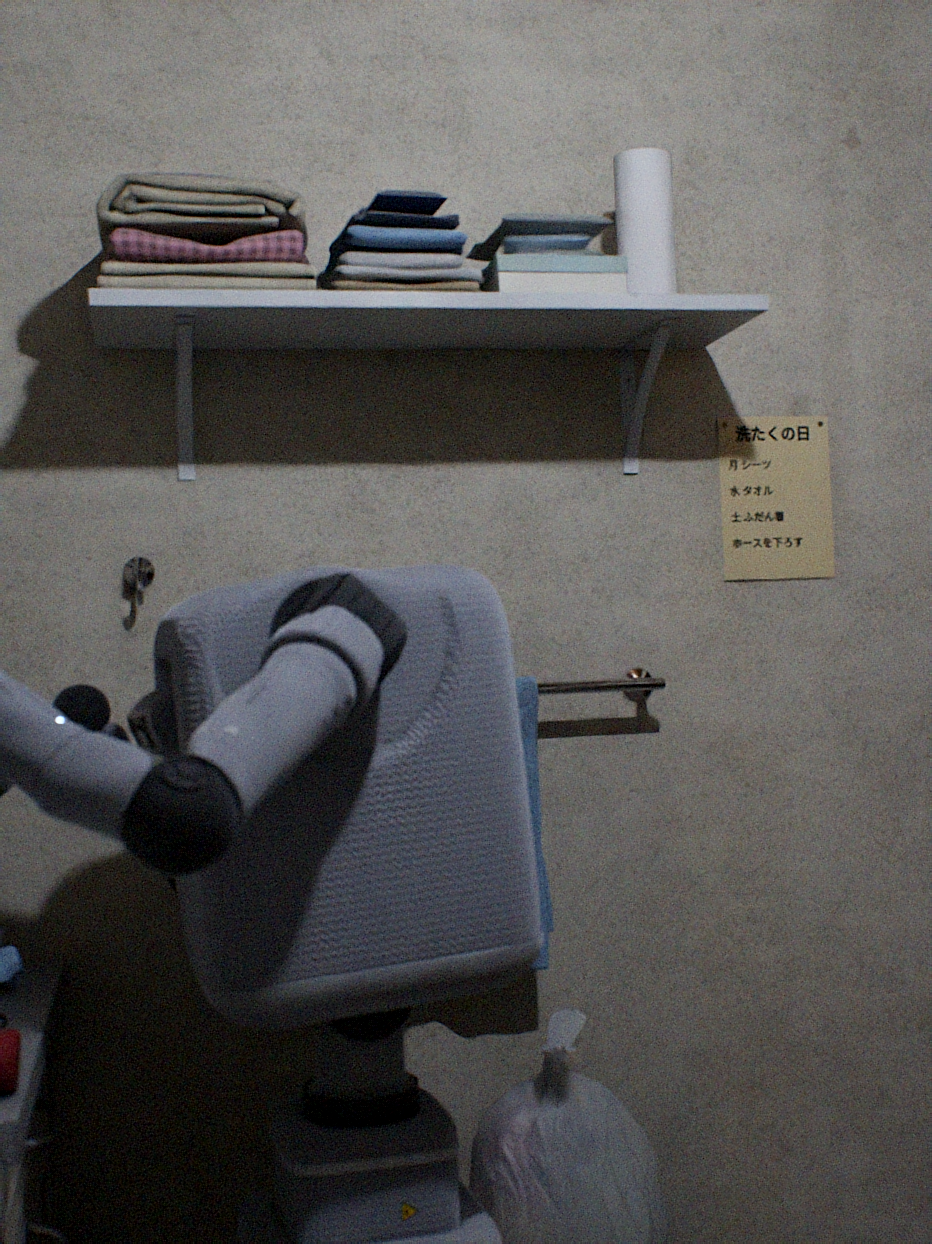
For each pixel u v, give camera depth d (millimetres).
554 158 2348
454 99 2320
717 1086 2349
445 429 2300
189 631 1535
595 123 2363
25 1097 1467
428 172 2308
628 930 2329
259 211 1998
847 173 2443
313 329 2127
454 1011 2272
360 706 1433
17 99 2193
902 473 2444
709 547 2376
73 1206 2156
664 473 2366
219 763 1245
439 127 2314
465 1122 2270
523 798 1608
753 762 2378
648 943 2335
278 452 2250
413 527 2285
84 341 2200
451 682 1578
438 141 2313
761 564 2387
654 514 2360
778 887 2379
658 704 2351
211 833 1211
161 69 2235
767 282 2410
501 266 2052
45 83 2202
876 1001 2405
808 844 2391
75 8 2214
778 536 2395
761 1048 2365
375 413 2280
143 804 1205
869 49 2458
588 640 2332
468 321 2114
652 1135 2326
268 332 2135
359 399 2276
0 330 2178
